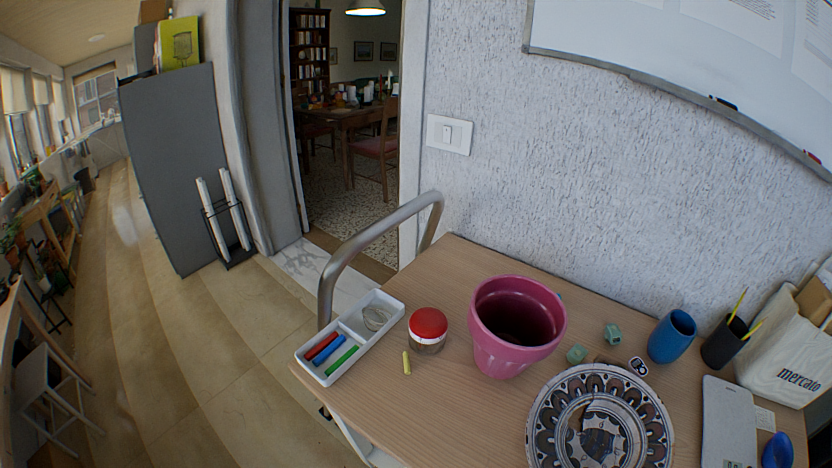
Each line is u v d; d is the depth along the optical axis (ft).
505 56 1.589
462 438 1.073
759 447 0.618
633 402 1.064
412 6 1.695
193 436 2.429
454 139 2.047
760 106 0.770
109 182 9.299
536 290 1.397
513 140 1.834
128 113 2.869
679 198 1.337
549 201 1.878
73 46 4.265
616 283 1.817
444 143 2.109
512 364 1.167
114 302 3.811
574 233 1.867
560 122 1.601
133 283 4.425
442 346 1.460
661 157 1.318
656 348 1.314
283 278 5.391
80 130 8.910
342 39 14.074
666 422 0.906
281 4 3.888
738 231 1.134
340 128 7.651
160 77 3.152
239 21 3.330
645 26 1.014
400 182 2.544
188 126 4.072
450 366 1.402
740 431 0.746
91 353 2.617
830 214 0.577
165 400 2.690
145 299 4.171
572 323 1.664
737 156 1.001
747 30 0.626
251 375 3.527
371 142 8.251
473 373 1.370
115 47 8.672
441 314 1.453
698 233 1.325
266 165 5.104
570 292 1.905
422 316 1.427
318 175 9.769
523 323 1.479
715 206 1.197
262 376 3.558
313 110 7.810
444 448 1.030
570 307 1.782
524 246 2.148
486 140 1.944
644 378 1.275
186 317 4.115
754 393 0.935
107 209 7.003
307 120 8.458
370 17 14.843
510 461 0.973
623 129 1.393
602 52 1.232
